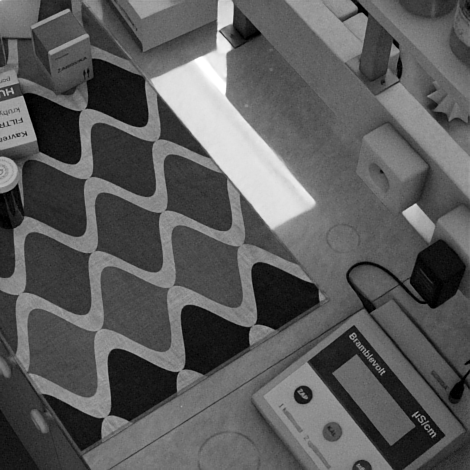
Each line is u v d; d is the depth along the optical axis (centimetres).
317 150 166.3
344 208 161.8
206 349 150.9
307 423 142.7
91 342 150.9
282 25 161.6
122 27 176.2
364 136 148.9
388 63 156.1
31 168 163.5
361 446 140.4
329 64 155.9
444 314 154.3
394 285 156.2
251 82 171.8
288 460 144.0
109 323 152.3
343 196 162.7
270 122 168.4
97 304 153.5
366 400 142.0
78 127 167.0
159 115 168.3
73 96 169.6
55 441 176.0
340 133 167.8
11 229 158.6
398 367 142.6
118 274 155.8
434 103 170.9
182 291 154.8
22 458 227.7
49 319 152.3
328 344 145.4
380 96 150.0
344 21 157.9
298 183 163.5
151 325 152.3
